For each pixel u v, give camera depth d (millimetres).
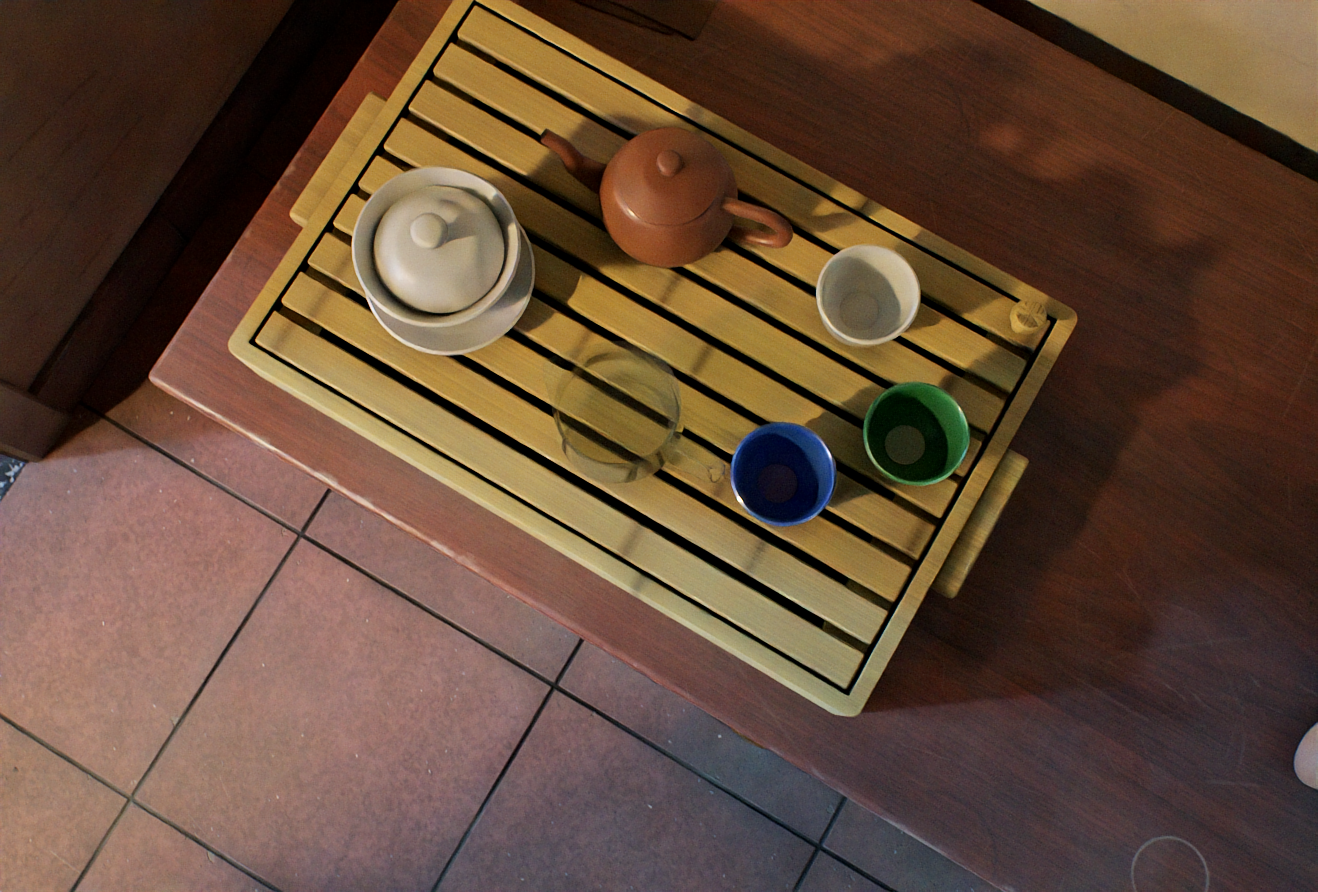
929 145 885
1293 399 853
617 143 825
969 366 798
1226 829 807
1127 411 852
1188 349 859
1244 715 819
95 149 1147
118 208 1227
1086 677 823
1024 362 799
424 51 836
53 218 1145
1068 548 837
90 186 1169
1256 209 876
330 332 856
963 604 831
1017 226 875
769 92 892
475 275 742
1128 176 880
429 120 829
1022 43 897
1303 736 816
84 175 1153
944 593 786
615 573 778
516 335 855
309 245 814
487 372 851
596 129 826
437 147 825
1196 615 829
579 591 834
